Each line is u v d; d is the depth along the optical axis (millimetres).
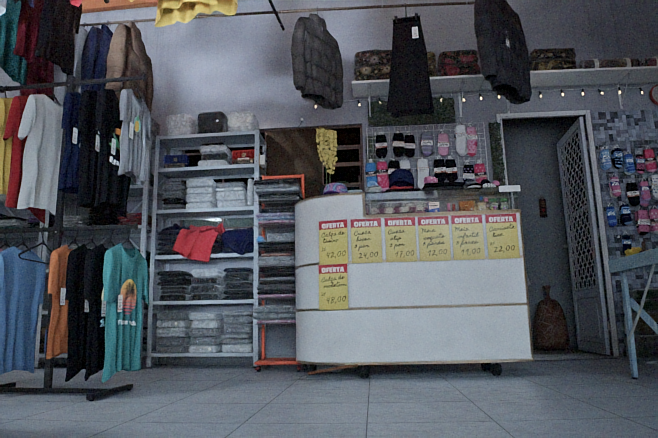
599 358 3956
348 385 2856
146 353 4152
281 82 4833
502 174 4477
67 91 2914
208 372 3721
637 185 4357
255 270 4159
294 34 3389
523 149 5778
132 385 2790
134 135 2830
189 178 4696
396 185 3533
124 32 3421
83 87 3340
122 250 2631
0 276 2556
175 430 1730
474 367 3666
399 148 4491
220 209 4284
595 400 2104
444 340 3114
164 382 3127
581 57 4623
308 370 3756
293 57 3375
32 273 2824
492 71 2819
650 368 3170
